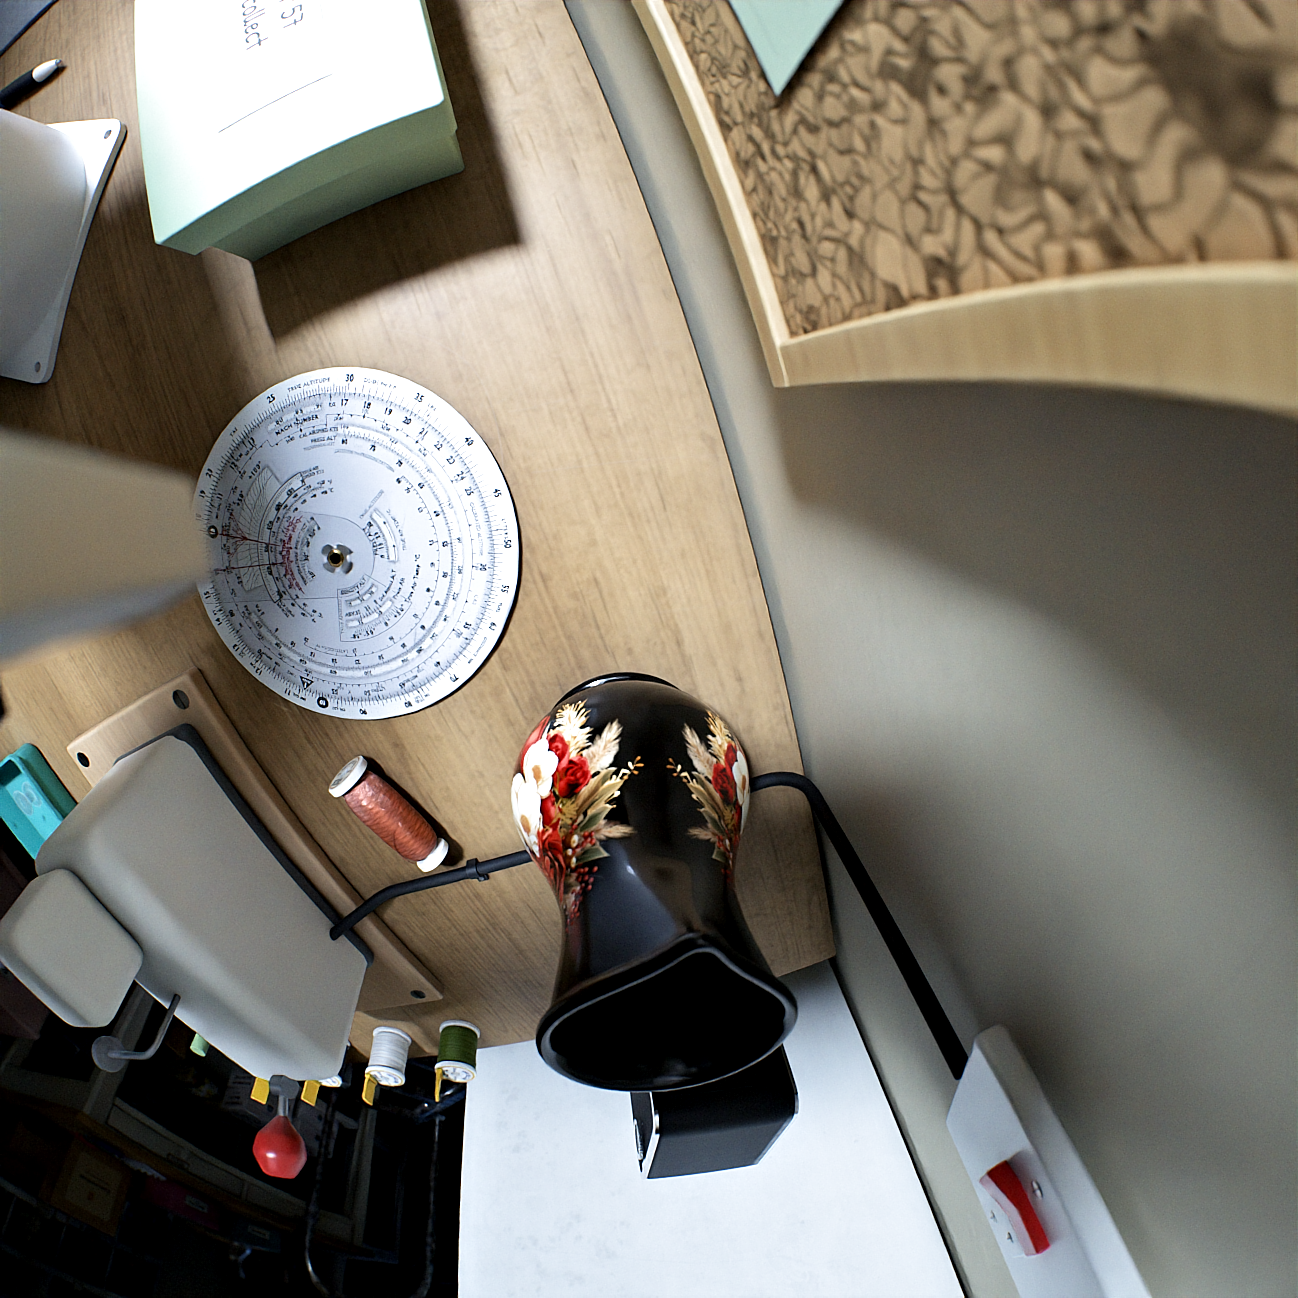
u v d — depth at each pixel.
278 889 0.238
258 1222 0.946
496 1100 0.392
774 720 0.270
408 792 0.263
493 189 0.154
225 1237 0.863
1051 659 0.073
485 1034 0.370
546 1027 0.123
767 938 0.349
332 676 0.227
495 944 0.320
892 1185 0.255
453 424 0.191
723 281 0.148
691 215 0.144
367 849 0.277
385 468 0.193
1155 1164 0.051
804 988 0.416
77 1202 0.530
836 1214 0.250
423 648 0.228
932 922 0.163
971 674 0.101
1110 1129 0.067
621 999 0.167
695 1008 0.165
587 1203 0.298
